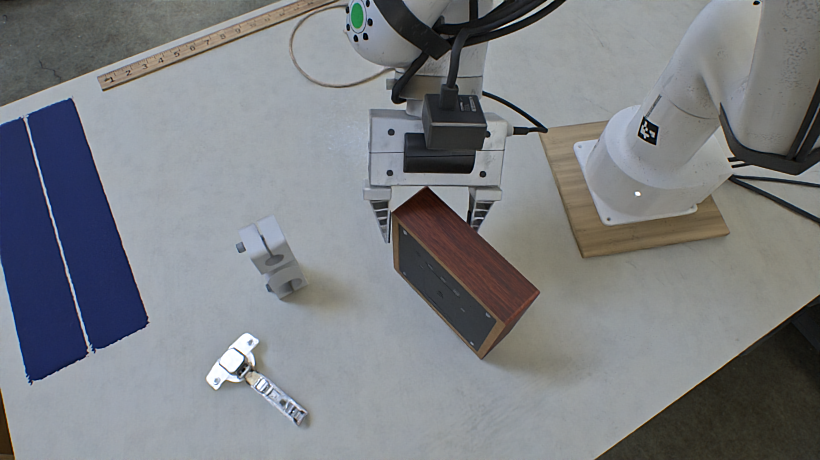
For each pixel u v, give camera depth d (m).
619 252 0.612
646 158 0.558
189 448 0.510
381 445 0.514
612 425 0.524
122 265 0.601
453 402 0.533
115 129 0.695
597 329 0.571
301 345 0.560
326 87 0.732
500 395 0.537
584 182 0.649
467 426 0.523
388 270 0.602
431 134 0.349
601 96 0.728
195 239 0.619
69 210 0.635
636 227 0.620
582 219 0.624
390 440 0.516
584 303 0.585
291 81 0.737
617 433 0.520
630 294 0.590
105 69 0.746
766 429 1.231
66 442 0.512
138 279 0.594
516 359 0.555
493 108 0.716
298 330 0.568
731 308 0.583
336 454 0.509
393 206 0.642
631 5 0.818
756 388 1.276
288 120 0.704
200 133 0.693
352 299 0.585
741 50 0.392
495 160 0.438
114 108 0.712
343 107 0.715
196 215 0.634
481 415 0.528
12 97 1.700
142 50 1.802
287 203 0.643
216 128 0.697
